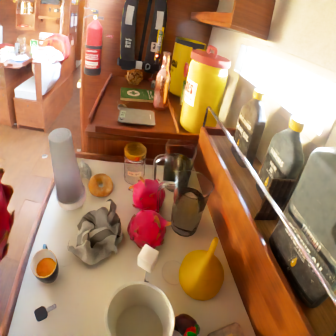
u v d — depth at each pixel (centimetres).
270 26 74.2
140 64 126.2
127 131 71.2
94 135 67.8
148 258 29.9
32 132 184.3
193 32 135.6
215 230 55.0
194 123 84.3
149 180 55.6
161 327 28.2
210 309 33.8
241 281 38.1
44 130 190.8
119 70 129.9
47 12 297.5
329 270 22.0
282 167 44.1
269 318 26.7
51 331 19.4
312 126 50.5
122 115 80.7
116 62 127.4
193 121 84.2
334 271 21.2
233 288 39.2
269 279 29.9
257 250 35.2
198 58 77.7
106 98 95.1
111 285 33.2
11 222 10.4
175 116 97.4
